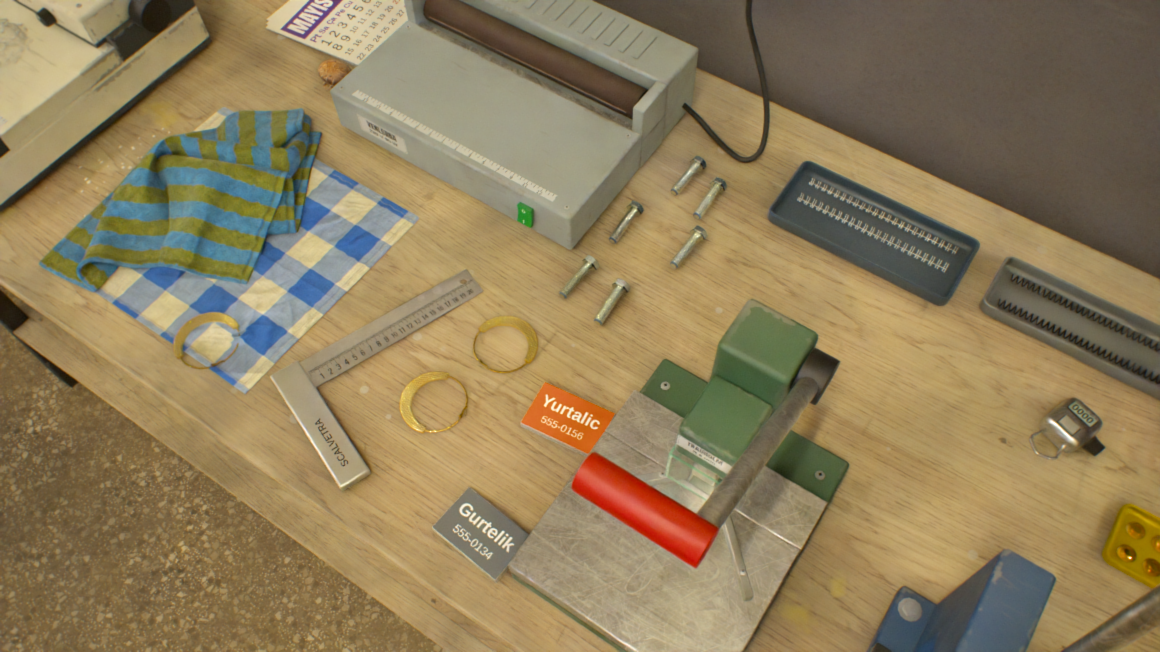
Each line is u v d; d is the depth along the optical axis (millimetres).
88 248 1084
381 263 1102
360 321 1062
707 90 1238
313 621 1762
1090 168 1061
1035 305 1060
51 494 1896
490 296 1077
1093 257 1096
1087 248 1103
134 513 1874
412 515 945
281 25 1298
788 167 1170
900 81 1123
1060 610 891
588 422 984
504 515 934
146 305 1074
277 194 1122
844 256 1089
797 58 1188
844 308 1064
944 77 1083
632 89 1105
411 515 945
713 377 830
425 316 1060
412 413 998
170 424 1707
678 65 1115
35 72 1137
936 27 1041
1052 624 884
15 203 1154
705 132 1201
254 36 1299
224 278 1087
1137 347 1031
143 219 1108
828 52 1153
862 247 1103
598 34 1140
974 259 1096
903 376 1019
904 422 991
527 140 1104
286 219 1123
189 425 1705
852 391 1011
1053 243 1107
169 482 1906
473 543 919
